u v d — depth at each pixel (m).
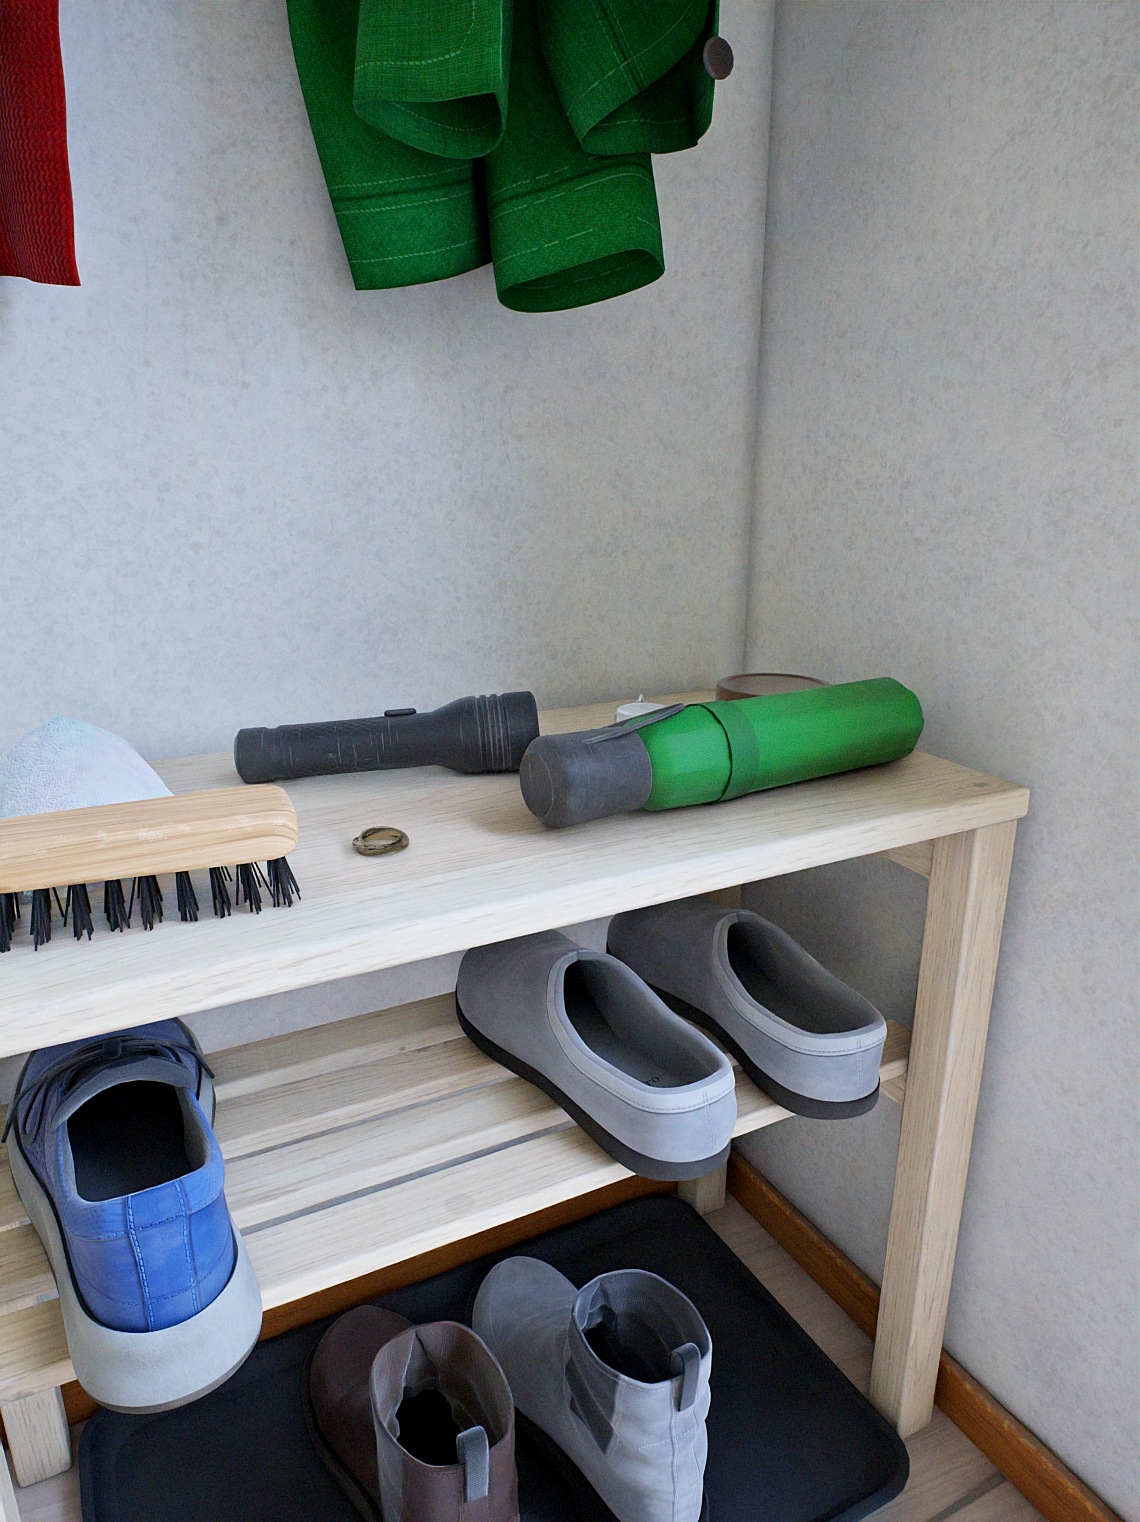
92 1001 0.344
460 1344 0.578
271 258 0.574
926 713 0.647
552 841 0.477
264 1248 0.477
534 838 0.481
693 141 0.573
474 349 0.642
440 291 0.623
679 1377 0.558
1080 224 0.510
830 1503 0.643
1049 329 0.533
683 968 0.662
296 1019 0.707
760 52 0.679
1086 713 0.547
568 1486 0.655
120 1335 0.387
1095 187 0.500
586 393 0.686
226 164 0.551
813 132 0.662
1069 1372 0.618
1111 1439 0.596
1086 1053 0.576
